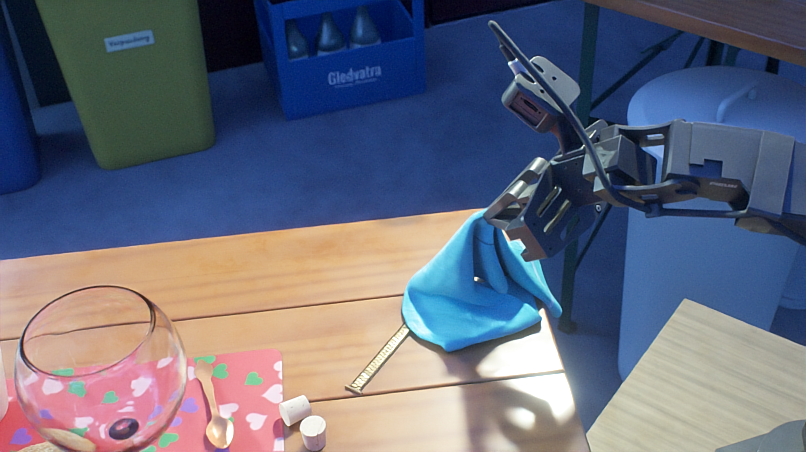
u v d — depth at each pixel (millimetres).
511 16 3038
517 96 754
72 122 2685
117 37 2263
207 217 2332
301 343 933
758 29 1356
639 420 1078
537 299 964
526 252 777
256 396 882
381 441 838
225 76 2837
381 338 933
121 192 2425
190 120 2473
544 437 834
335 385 890
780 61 2757
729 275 1543
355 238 1049
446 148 2505
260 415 865
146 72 2346
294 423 858
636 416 1082
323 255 1030
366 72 2612
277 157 2510
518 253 999
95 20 2221
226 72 2855
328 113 2659
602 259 2151
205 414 869
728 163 704
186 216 2338
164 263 1032
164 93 2399
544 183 779
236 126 2631
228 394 886
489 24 748
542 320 941
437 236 1045
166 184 2442
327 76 2583
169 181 2451
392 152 2503
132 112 2404
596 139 782
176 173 2476
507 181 2385
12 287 1014
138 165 2511
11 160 2382
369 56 2585
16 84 2350
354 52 2564
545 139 2516
